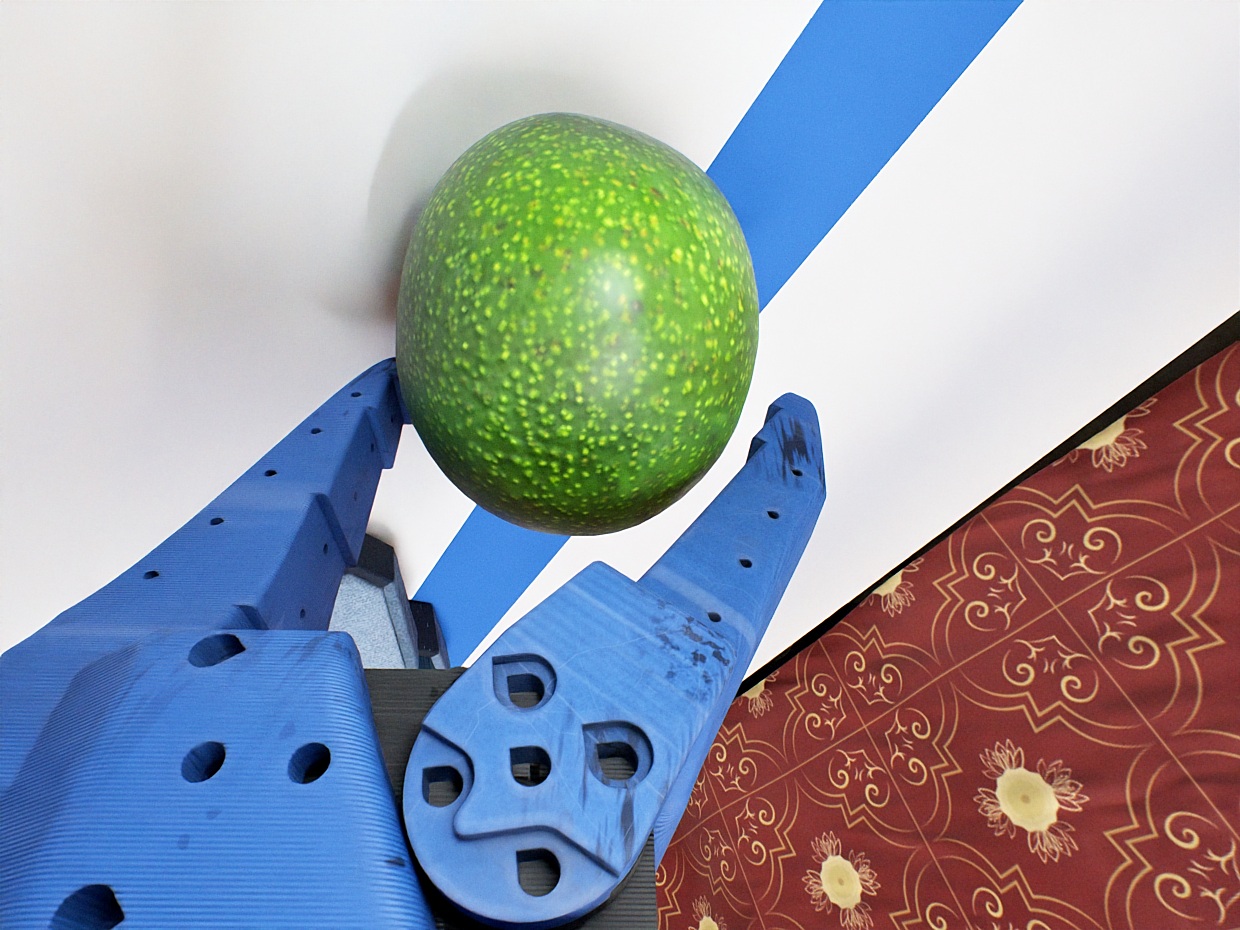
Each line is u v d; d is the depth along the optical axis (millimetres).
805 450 101
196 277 114
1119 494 249
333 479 94
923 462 236
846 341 175
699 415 87
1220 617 221
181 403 131
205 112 96
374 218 115
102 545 153
